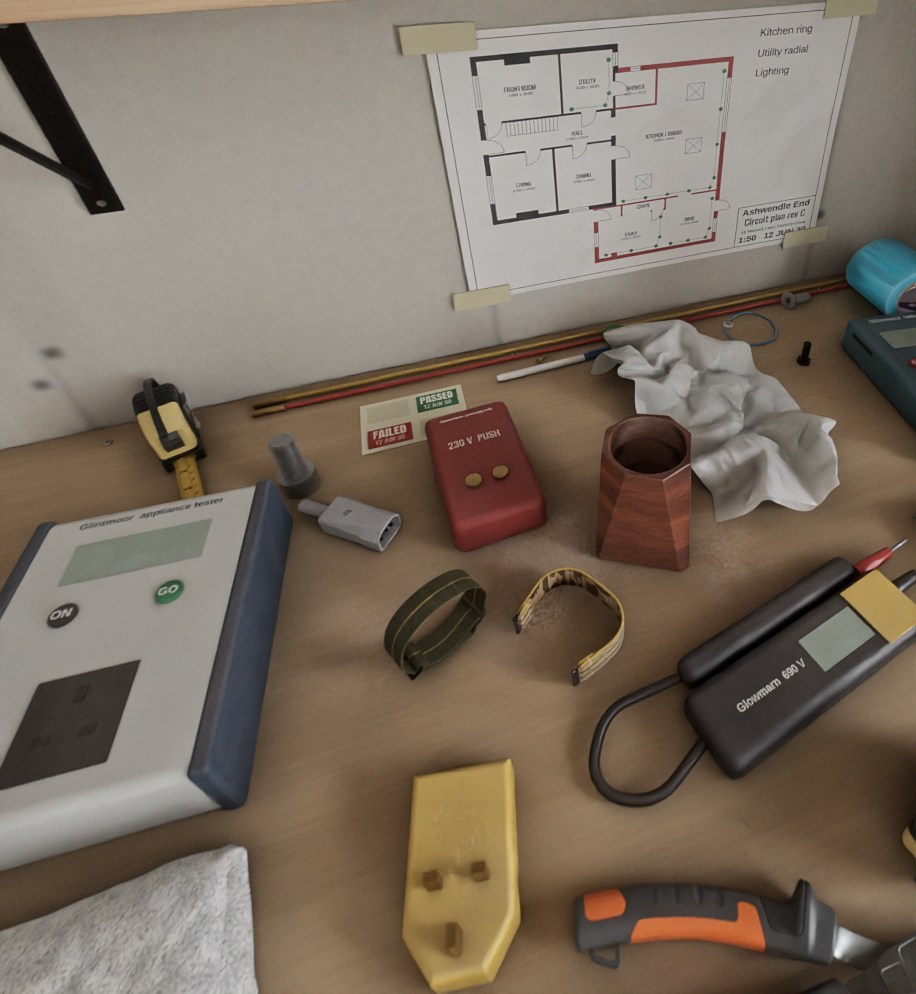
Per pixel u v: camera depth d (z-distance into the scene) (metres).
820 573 0.441
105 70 0.456
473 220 0.614
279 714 0.391
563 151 0.604
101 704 0.346
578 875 0.323
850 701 0.390
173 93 0.477
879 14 0.633
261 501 0.462
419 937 0.286
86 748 0.328
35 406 0.583
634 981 0.291
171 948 0.280
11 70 0.435
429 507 0.522
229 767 0.339
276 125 0.513
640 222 0.680
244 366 0.629
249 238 0.558
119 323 0.564
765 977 0.291
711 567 0.470
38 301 0.531
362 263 0.607
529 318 0.710
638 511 0.434
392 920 0.311
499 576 0.467
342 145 0.539
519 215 0.628
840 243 0.802
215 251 0.555
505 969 0.296
